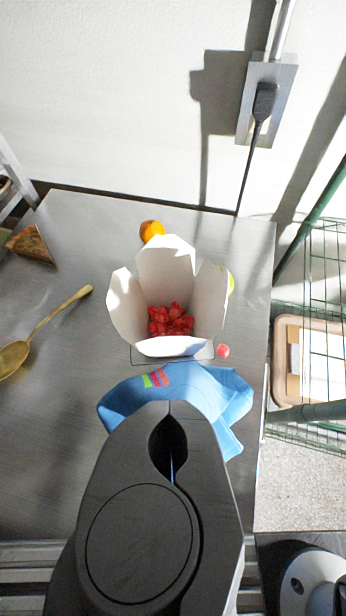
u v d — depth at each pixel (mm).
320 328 799
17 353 434
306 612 244
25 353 429
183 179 589
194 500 95
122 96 466
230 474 348
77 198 621
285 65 343
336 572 261
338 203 544
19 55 450
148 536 83
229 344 435
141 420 149
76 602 76
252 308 466
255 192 571
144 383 342
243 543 81
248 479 344
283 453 1164
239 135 436
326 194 484
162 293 410
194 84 422
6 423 386
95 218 587
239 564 76
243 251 529
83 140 566
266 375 501
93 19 383
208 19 352
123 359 428
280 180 531
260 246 534
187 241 546
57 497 341
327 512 1060
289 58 352
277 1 323
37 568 287
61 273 516
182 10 351
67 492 343
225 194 596
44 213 599
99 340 445
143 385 331
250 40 360
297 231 587
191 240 547
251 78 364
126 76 437
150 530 85
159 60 406
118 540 83
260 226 561
